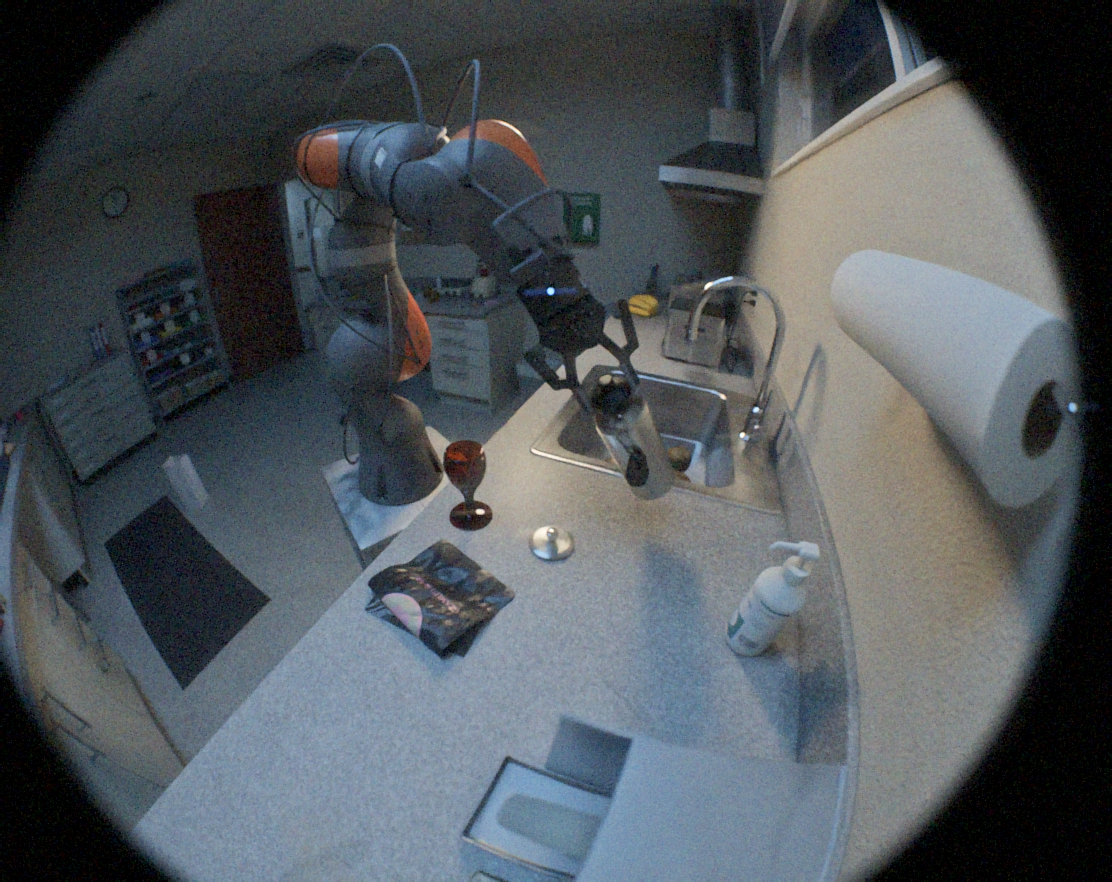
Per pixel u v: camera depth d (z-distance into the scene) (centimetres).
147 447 235.4
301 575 148.4
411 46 157.4
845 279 25.3
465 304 237.7
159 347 253.1
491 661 38.7
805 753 23.0
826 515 42.7
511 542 54.7
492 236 35.5
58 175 85.3
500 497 63.3
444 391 282.1
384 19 116.9
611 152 190.6
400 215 37.7
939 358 11.9
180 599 124.0
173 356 254.3
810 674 30.3
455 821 23.1
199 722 80.9
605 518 58.7
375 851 19.2
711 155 125.7
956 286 10.8
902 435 27.8
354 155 42.6
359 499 90.1
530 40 161.1
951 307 10.9
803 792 9.7
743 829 9.1
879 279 19.4
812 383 59.1
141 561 136.6
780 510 57.4
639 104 166.5
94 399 178.0
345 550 163.3
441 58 182.8
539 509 60.8
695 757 13.0
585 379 104.0
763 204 116.7
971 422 9.3
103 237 164.6
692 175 126.4
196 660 101.5
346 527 110.8
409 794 25.1
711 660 36.9
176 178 209.0
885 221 30.5
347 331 70.5
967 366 9.4
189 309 257.5
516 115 198.2
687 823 10.1
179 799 16.4
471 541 54.9
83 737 22.4
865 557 30.3
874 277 20.2
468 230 35.2
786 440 65.1
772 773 11.2
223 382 312.7
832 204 48.9
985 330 8.1
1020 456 7.0
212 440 245.3
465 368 254.4
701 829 9.7
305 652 37.5
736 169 119.0
